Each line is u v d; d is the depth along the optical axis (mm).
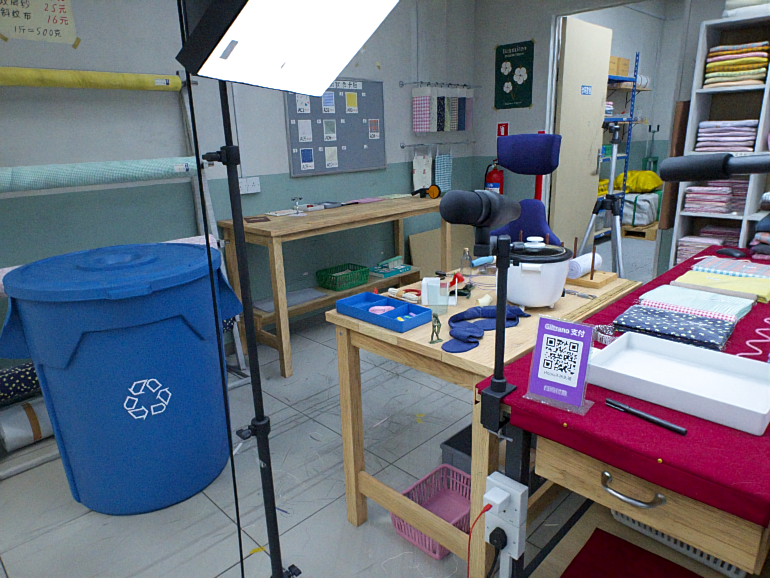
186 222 2847
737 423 896
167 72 2633
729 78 2898
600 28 4289
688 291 1566
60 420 1778
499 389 1037
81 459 1793
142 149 2616
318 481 2006
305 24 802
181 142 2747
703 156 474
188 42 652
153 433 1781
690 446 859
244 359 3126
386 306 1545
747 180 3072
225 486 1994
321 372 2923
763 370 1049
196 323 1800
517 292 1488
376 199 3637
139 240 2688
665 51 7062
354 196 3671
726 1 2826
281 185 3231
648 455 847
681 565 1300
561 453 1069
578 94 4208
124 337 1651
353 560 1629
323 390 2717
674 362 1153
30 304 1606
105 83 2346
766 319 1387
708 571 1280
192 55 656
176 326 1747
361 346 1542
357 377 1627
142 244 2147
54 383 1716
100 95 2441
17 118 2235
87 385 1678
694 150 3165
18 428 2226
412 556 1638
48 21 2249
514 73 4098
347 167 3562
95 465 1783
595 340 1294
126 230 2634
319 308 3634
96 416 1715
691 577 1262
